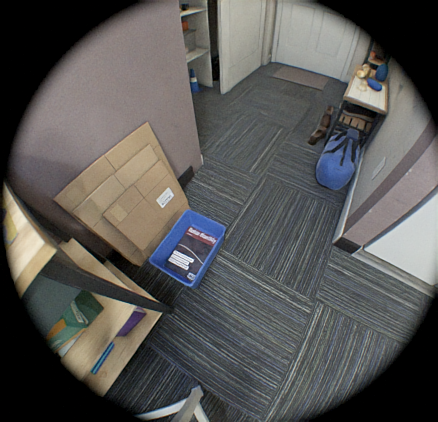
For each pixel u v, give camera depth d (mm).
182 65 874
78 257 662
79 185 695
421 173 574
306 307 955
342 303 957
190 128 1161
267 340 881
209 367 823
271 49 2440
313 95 2047
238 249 1125
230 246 1136
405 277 1005
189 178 1384
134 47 634
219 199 1314
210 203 1298
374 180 919
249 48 2017
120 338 750
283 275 1044
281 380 788
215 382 790
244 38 1845
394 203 721
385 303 941
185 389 773
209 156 1534
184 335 896
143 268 1071
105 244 966
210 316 942
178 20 719
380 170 887
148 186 949
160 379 792
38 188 571
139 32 615
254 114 1834
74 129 600
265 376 800
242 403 742
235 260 1092
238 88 2116
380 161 944
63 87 502
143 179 915
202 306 967
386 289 980
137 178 897
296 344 867
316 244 1135
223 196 1327
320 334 885
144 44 660
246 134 1673
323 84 2183
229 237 1166
